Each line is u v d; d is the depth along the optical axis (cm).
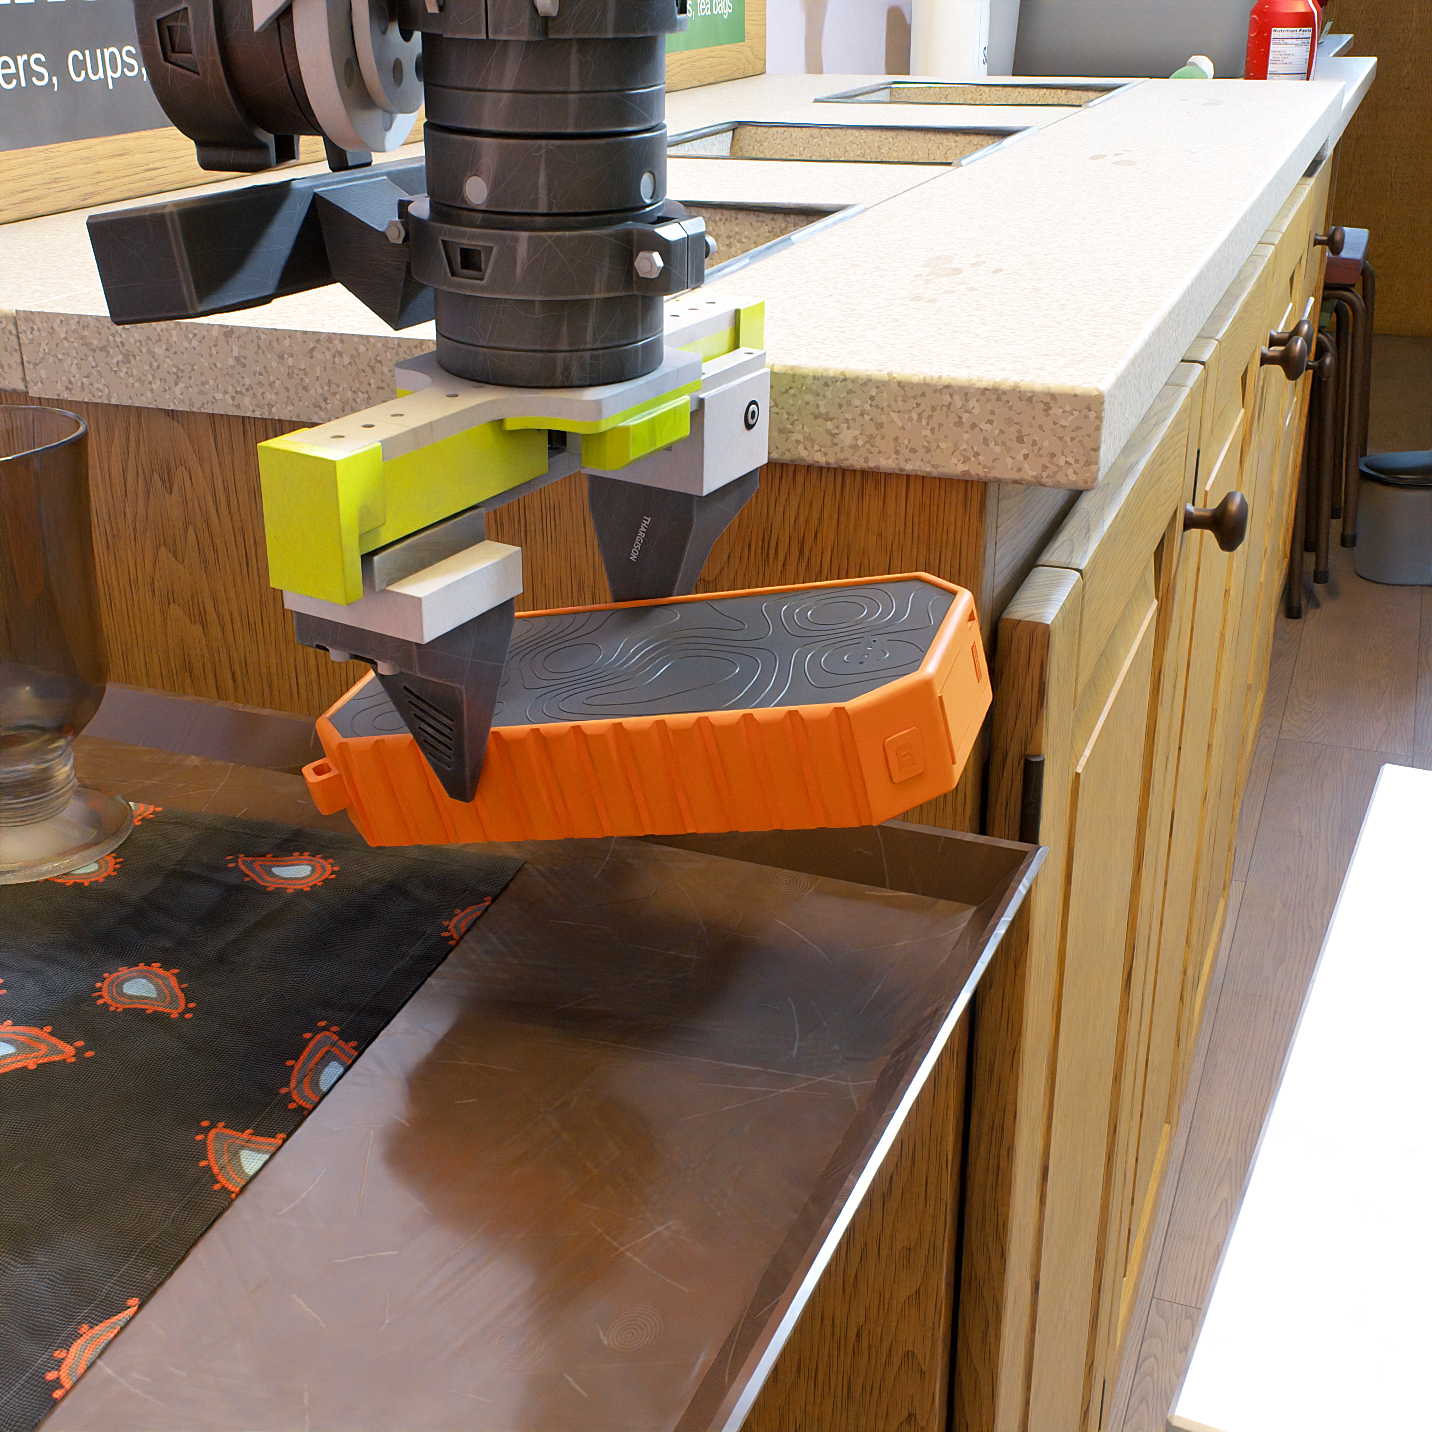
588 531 60.5
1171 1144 154.2
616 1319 37.5
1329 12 484.3
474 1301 38.0
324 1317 37.6
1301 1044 48.8
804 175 99.3
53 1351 36.7
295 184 43.5
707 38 162.5
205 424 64.6
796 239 76.8
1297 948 200.6
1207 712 128.1
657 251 40.1
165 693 64.9
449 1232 40.1
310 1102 44.5
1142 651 83.8
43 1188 41.5
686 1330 37.1
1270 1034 184.9
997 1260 67.4
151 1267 39.0
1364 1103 46.3
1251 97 144.9
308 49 39.0
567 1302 37.9
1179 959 135.5
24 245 78.7
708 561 59.2
